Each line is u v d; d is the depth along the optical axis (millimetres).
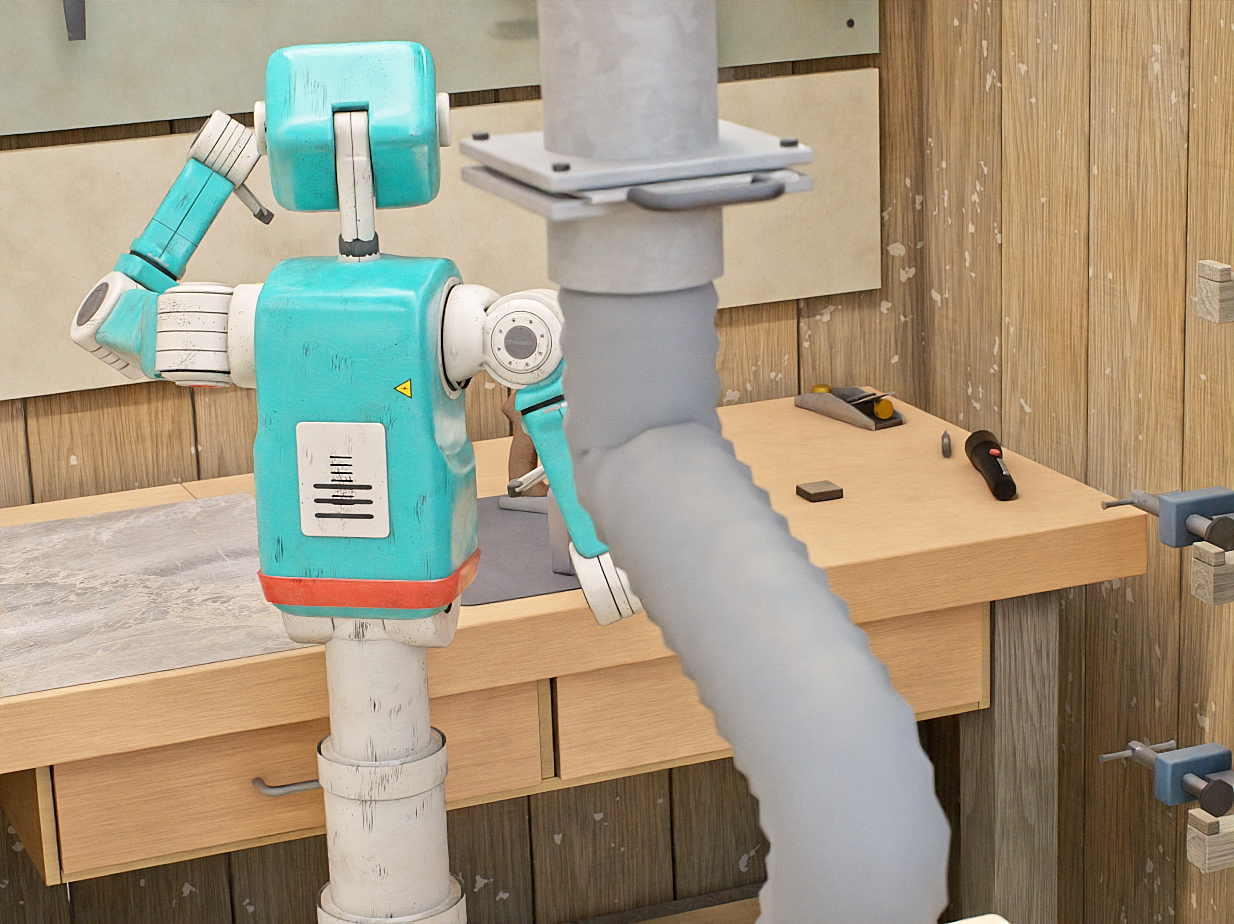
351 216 2497
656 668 2976
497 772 2933
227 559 3059
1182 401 3201
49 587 2987
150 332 2588
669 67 1506
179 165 3291
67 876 2789
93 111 3236
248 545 3105
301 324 2469
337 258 2527
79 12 3161
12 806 2911
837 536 3062
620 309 1542
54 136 3248
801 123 3583
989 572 3045
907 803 1383
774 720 1402
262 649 2773
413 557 2495
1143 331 3252
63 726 2687
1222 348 3111
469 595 2907
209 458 3409
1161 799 3001
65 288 3274
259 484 2514
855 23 3577
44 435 3325
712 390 1577
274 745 2830
